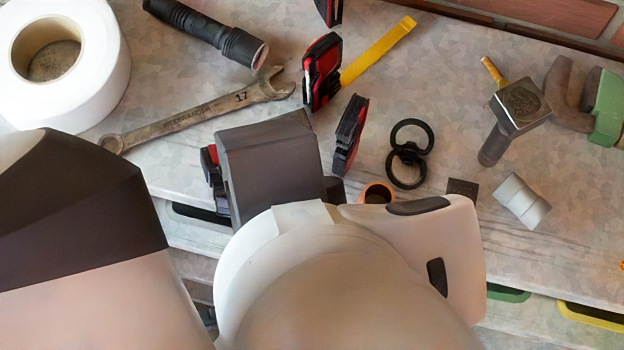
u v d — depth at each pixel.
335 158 0.710
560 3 0.762
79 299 0.208
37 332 0.200
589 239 0.736
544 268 0.726
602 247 0.733
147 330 0.223
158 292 0.231
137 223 0.228
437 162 0.762
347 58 0.801
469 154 0.765
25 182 0.207
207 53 0.802
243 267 0.308
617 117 0.747
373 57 0.794
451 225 0.347
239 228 0.383
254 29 0.812
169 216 0.925
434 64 0.799
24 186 0.206
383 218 0.333
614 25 0.775
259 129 0.423
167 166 0.760
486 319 0.958
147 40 0.808
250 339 0.250
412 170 0.759
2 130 0.773
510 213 0.745
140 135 0.763
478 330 1.200
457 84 0.791
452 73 0.795
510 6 0.793
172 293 0.239
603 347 0.944
